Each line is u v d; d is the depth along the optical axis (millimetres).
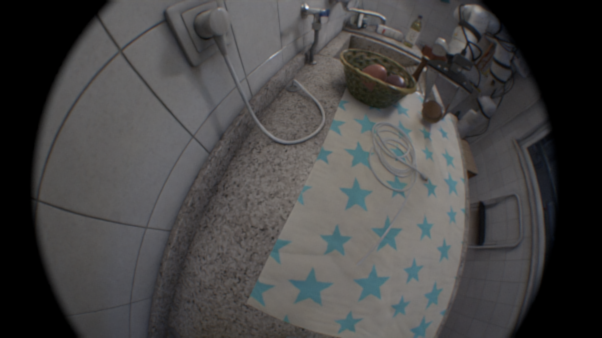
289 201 245
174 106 125
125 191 97
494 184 515
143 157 111
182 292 192
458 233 204
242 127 260
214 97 178
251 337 169
